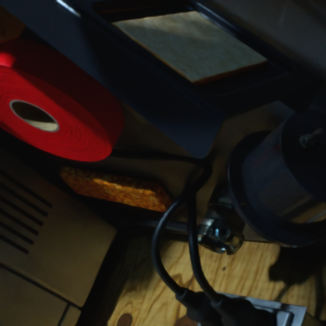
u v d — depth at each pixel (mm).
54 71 407
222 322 473
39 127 482
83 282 655
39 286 622
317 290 534
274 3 289
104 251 673
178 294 480
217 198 499
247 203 356
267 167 337
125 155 510
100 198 626
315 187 325
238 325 462
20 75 408
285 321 480
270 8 293
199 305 490
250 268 596
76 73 413
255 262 596
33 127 486
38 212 612
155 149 496
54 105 431
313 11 283
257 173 346
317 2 277
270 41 315
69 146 493
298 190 324
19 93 436
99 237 668
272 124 389
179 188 554
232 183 357
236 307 462
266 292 569
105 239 674
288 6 287
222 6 305
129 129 480
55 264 629
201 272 435
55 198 625
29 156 637
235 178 359
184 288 484
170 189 565
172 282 473
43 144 512
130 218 661
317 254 554
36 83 410
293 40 307
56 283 631
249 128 405
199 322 505
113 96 437
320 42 301
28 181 602
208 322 497
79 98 414
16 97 445
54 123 479
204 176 462
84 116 428
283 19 296
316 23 290
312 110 347
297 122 338
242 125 405
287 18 295
